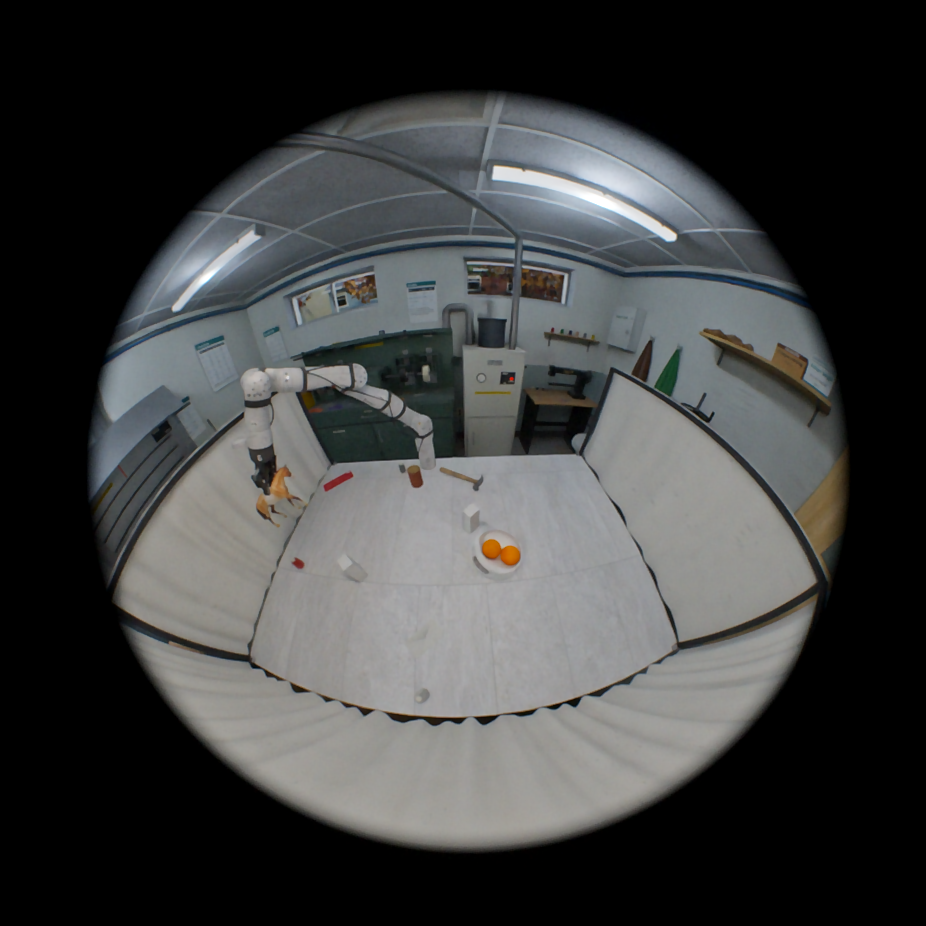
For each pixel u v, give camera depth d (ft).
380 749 0.512
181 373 1.949
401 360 6.199
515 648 1.588
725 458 1.068
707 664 0.506
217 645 0.699
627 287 4.182
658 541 1.959
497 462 3.801
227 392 3.949
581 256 3.913
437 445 7.158
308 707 0.701
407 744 0.604
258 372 0.933
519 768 0.348
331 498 3.104
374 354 5.930
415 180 1.203
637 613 1.639
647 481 2.267
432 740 0.724
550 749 0.489
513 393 5.852
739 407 1.934
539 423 8.248
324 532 2.589
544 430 8.973
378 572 2.213
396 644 1.601
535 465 3.729
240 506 1.636
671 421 1.770
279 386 1.181
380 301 4.946
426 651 1.572
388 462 3.831
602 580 2.045
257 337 4.619
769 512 0.553
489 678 1.369
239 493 1.629
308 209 1.100
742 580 0.707
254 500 1.860
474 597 2.027
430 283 4.731
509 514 2.899
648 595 1.768
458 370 6.911
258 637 1.258
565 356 6.544
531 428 7.261
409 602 1.964
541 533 2.637
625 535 2.490
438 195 1.714
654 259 2.404
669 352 3.583
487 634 1.715
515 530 2.691
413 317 5.461
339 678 1.218
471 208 2.235
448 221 2.802
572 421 8.058
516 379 5.534
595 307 5.129
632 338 4.562
